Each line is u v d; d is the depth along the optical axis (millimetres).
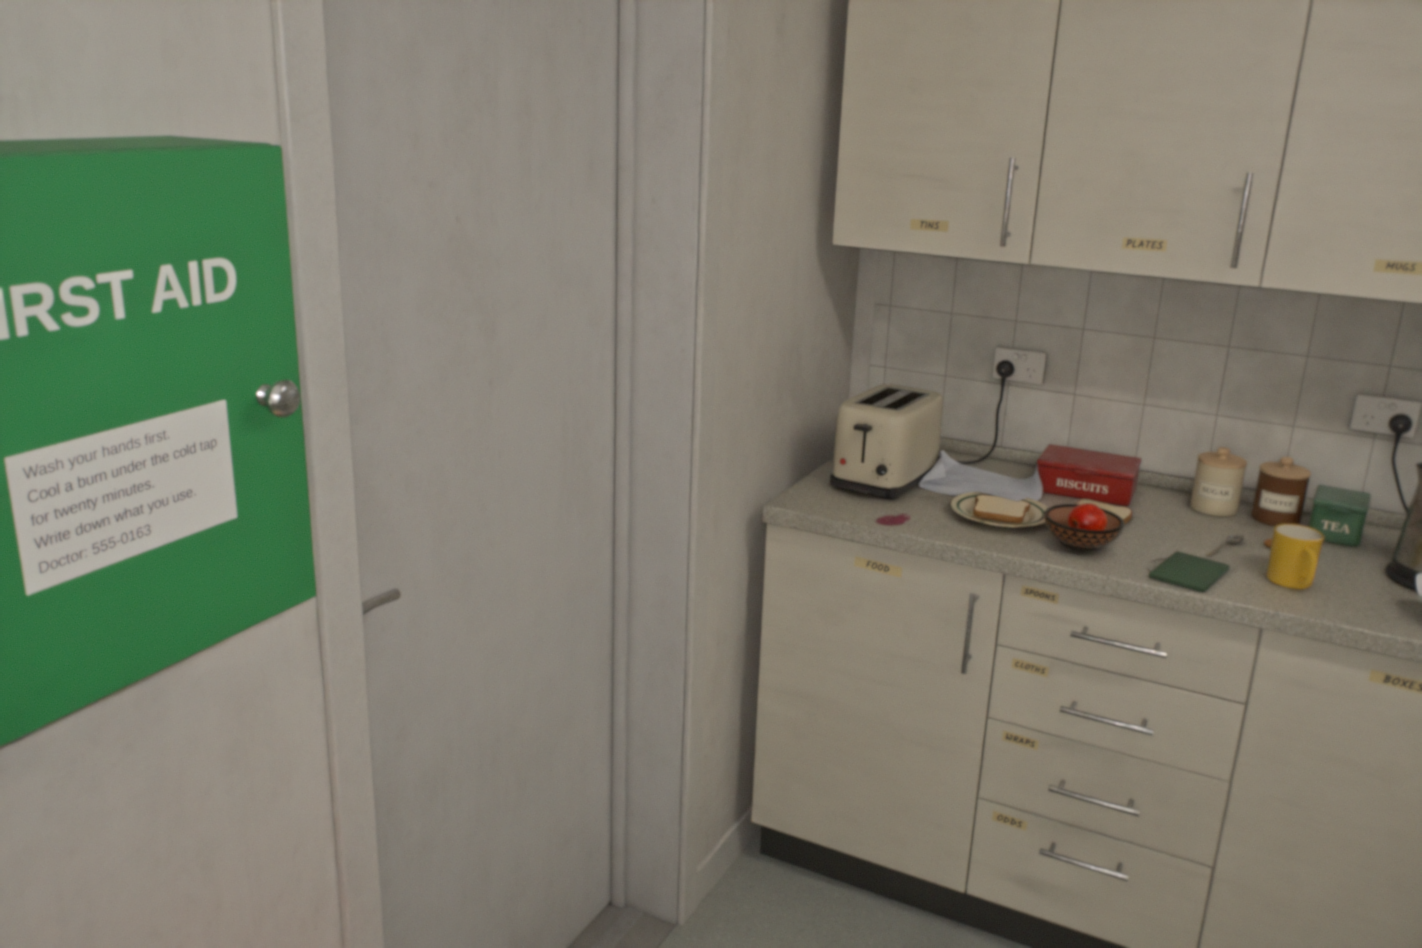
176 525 1014
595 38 1966
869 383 2879
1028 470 2703
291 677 1374
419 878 1936
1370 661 1979
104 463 941
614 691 2417
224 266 1011
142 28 1064
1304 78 2032
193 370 1002
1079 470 2494
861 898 2634
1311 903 2134
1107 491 2491
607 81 2019
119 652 985
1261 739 2097
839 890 2658
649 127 2055
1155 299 2524
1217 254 2168
